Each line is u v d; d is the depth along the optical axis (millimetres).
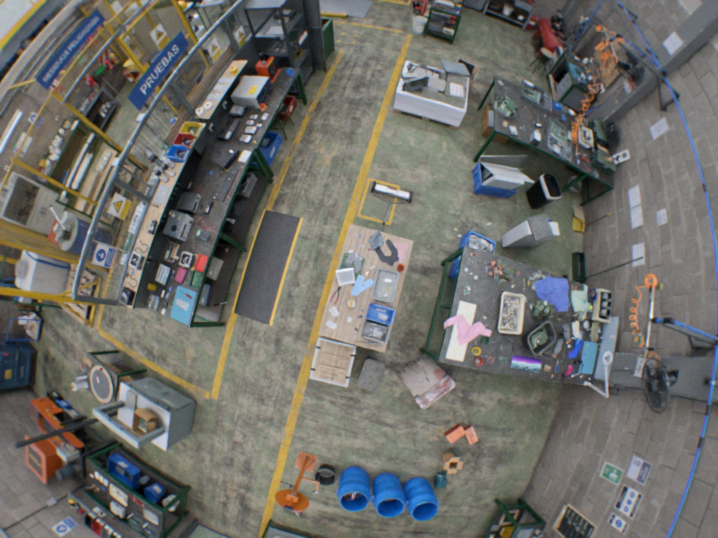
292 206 3840
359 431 3240
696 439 983
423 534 2842
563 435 2829
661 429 1394
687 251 1666
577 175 4047
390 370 3413
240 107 3157
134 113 4314
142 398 2545
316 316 3545
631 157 2695
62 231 2655
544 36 4284
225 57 2711
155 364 3347
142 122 1954
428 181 3935
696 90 1369
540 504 2481
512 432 3198
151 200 2436
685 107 1583
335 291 2795
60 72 1659
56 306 3209
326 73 4380
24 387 2859
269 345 3461
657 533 842
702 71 1222
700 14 945
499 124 3204
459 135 4119
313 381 3375
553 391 3308
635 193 2614
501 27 4933
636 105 2481
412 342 3487
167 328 3467
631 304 2442
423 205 3858
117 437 3026
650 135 2267
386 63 4450
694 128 1502
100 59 3514
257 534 2798
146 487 2694
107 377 2584
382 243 2879
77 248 2860
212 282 3393
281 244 3719
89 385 2572
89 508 1764
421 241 3753
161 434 2402
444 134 4115
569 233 3812
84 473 2151
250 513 2893
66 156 3726
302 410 3291
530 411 3257
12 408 2202
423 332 3513
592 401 2583
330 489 3040
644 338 2083
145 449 3027
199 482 2970
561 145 3178
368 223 3796
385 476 2977
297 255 3702
